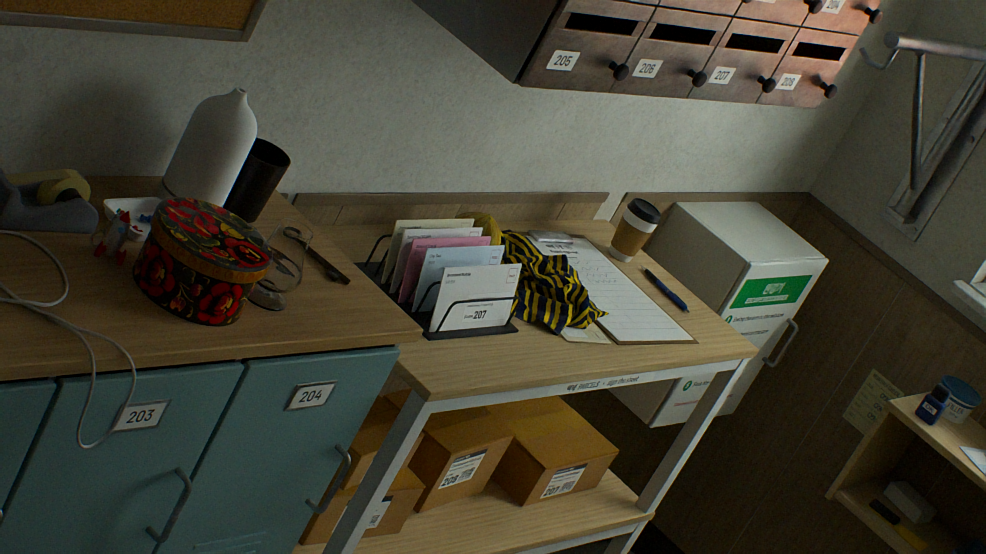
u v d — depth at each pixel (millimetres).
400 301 2948
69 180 2423
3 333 2181
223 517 2650
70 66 2465
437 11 2777
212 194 2621
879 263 4160
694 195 3877
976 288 4028
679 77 2985
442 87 3065
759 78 3163
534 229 3478
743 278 3759
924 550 3918
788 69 3218
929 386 4097
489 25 2722
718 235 3795
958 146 4035
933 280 4087
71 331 2238
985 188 4010
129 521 2495
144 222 2570
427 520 3234
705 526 4439
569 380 3045
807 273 3960
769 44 3188
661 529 4511
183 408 2424
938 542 3985
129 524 2499
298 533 2822
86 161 2597
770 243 3905
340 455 2767
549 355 3059
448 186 3252
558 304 3185
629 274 3512
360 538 2896
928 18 4075
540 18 2670
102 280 2392
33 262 2348
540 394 3018
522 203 3439
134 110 2602
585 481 3553
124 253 2438
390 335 2652
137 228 2530
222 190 2628
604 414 4230
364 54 2875
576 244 3500
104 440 2348
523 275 3247
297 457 2688
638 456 4502
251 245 2456
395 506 3097
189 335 2382
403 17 2885
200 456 2529
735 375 3507
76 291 2339
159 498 2511
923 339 4102
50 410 2241
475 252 3016
